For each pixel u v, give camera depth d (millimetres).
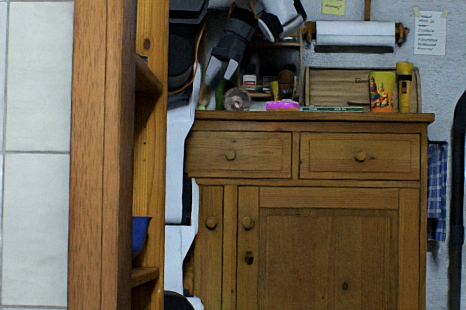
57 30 1616
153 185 2331
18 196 1605
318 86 3821
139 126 2339
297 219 3619
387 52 4092
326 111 3623
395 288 3603
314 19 4107
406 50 4090
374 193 3614
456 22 4090
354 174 3618
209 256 3619
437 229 3771
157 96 2341
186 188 3333
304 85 3964
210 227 3594
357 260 3605
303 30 4001
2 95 1613
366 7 4060
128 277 1684
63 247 1598
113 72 1581
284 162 3627
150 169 2333
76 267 1567
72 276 1566
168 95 3212
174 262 3265
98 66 1581
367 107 3796
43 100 1610
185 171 3635
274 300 3607
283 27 3507
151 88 2258
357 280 3602
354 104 3798
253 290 3609
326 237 3613
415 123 3622
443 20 4090
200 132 3641
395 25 4082
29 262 1599
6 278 1599
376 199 3612
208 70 3769
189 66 3059
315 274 3607
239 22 3716
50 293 1595
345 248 3609
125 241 1647
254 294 3608
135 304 2319
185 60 3059
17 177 1606
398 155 3613
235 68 3706
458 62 4082
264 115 3613
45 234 1600
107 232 1569
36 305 1595
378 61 4091
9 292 1597
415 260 3598
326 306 3601
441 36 4087
